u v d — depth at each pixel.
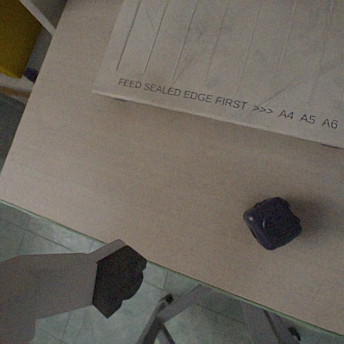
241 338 0.823
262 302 0.178
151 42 0.201
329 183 0.183
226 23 0.189
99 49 0.254
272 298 0.177
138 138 0.225
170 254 0.199
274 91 0.171
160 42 0.199
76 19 0.269
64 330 0.962
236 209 0.194
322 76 0.166
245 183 0.197
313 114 0.163
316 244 0.178
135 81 0.197
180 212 0.204
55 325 0.974
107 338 0.920
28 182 0.243
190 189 0.205
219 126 0.210
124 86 0.199
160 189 0.211
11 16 0.588
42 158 0.244
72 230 0.223
